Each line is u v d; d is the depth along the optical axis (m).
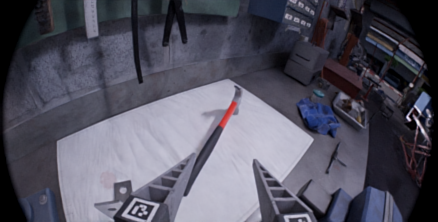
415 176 1.318
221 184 0.331
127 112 0.451
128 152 0.349
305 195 0.227
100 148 0.337
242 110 0.544
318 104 0.620
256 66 0.815
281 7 0.433
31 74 0.192
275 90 0.705
